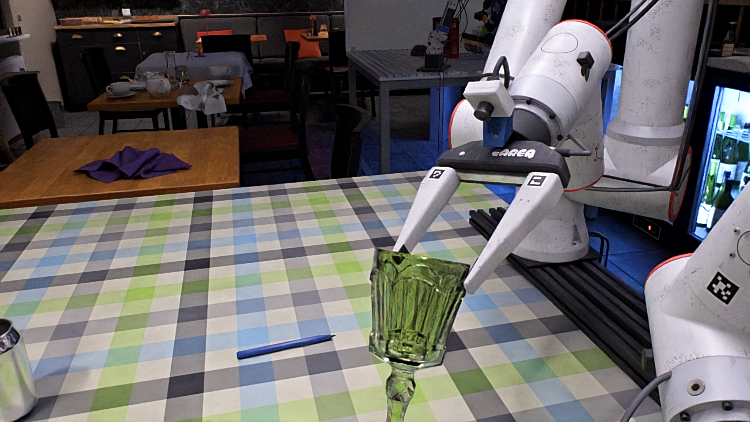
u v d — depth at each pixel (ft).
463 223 3.999
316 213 4.215
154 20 21.105
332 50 18.151
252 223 4.055
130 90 9.761
